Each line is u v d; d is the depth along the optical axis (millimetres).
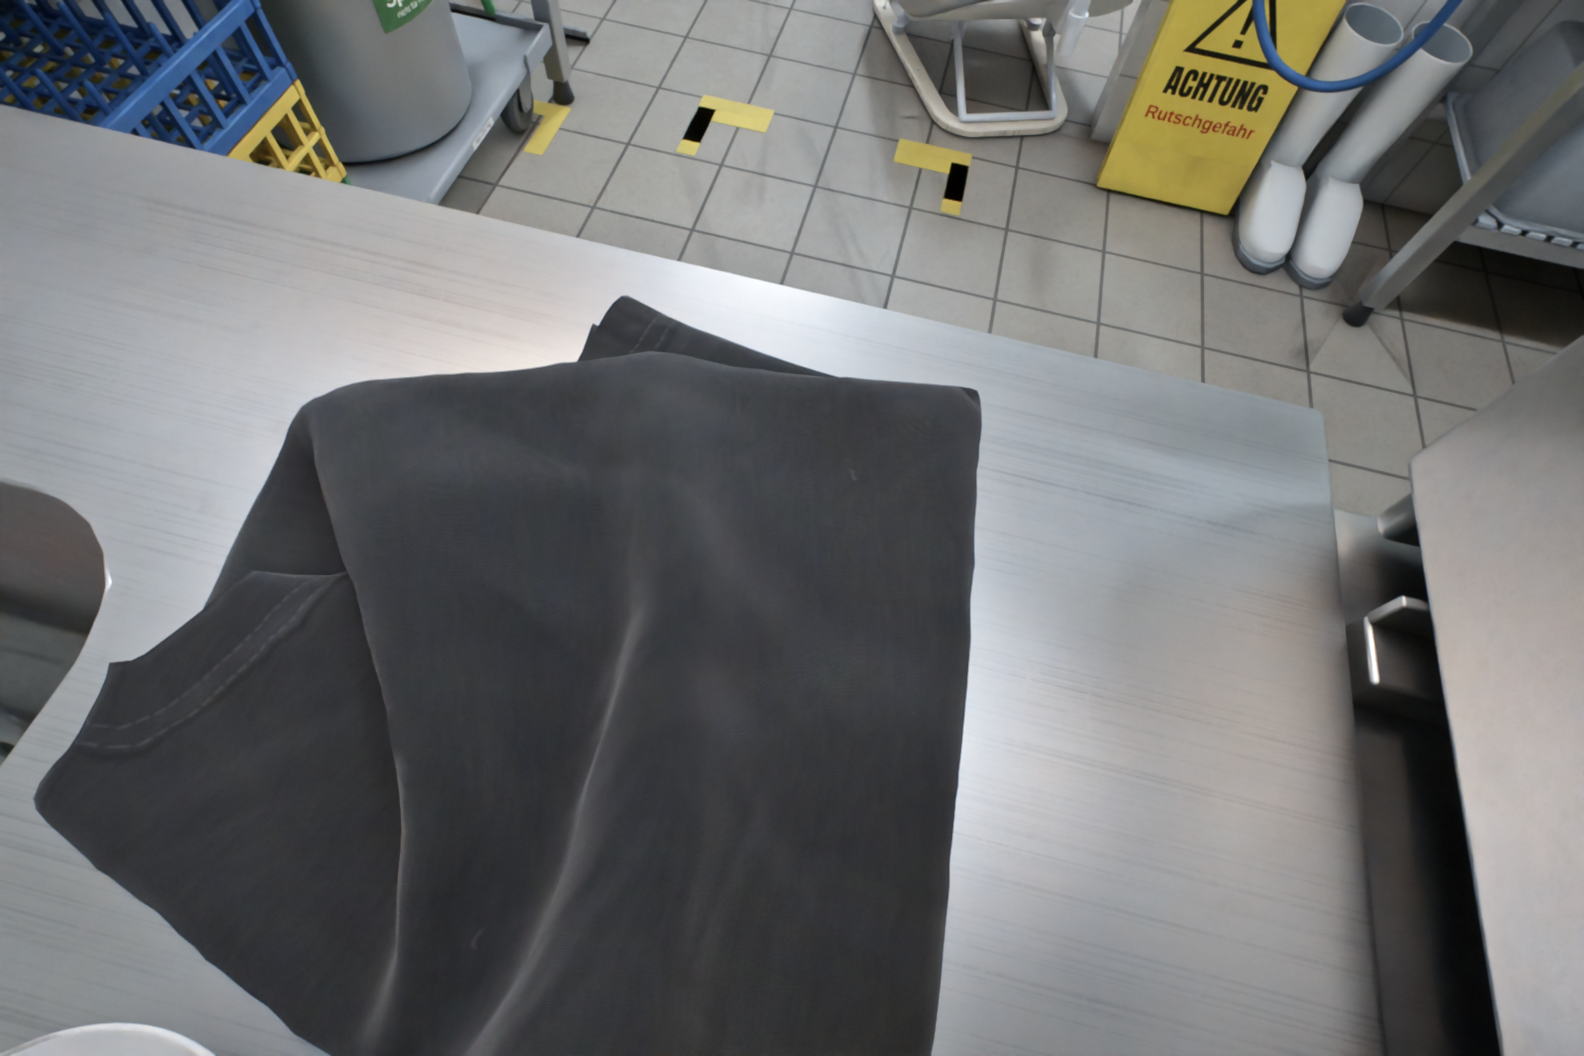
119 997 175
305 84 1179
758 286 289
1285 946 198
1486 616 205
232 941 175
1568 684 178
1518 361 1532
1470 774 198
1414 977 213
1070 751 217
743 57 1798
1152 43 1489
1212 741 221
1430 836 231
